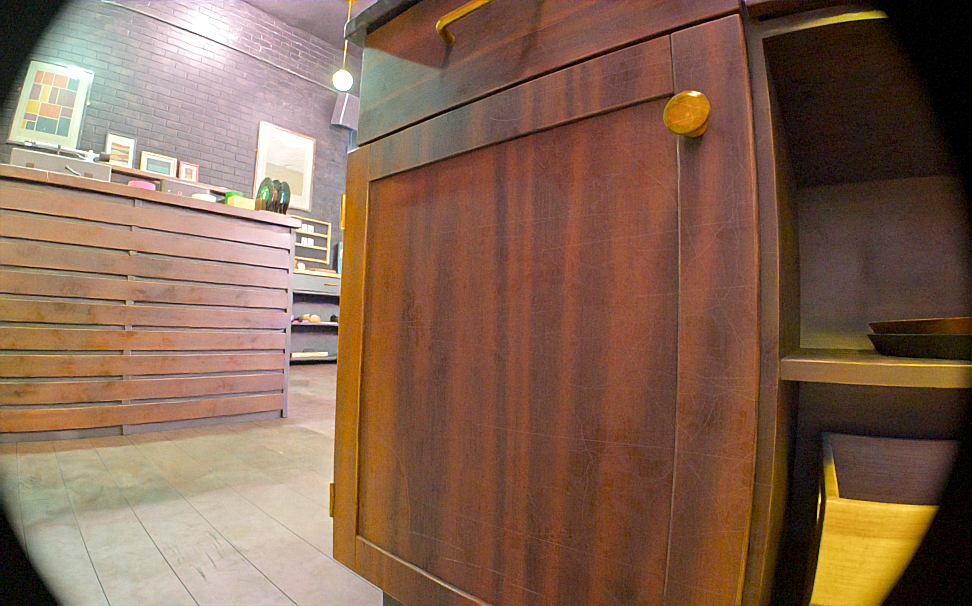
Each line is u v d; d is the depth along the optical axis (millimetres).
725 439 300
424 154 520
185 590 618
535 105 421
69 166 1362
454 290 484
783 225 355
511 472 423
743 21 319
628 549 344
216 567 697
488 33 465
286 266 1922
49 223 1260
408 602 497
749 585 297
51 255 1267
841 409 594
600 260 376
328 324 4307
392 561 518
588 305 381
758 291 294
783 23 300
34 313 1229
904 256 549
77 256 1329
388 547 533
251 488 1074
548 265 409
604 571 355
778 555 445
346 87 3944
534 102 422
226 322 1724
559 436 392
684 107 299
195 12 3606
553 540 389
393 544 527
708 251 315
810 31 291
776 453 309
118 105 3196
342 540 586
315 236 4597
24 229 1200
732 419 298
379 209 580
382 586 528
